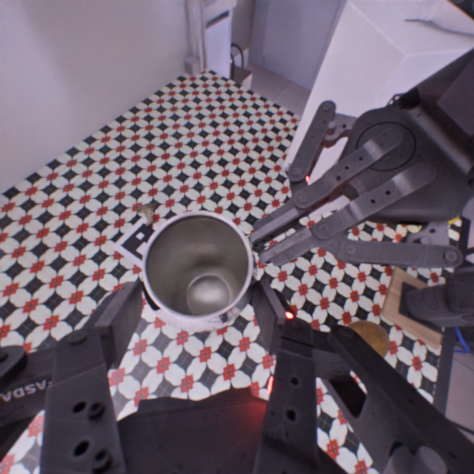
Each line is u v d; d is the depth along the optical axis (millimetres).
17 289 389
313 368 61
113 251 439
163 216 485
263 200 537
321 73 367
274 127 654
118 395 344
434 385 407
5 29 348
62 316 380
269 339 97
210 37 899
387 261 115
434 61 267
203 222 136
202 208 506
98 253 433
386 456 60
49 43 400
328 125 135
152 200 499
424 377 410
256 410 54
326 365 82
